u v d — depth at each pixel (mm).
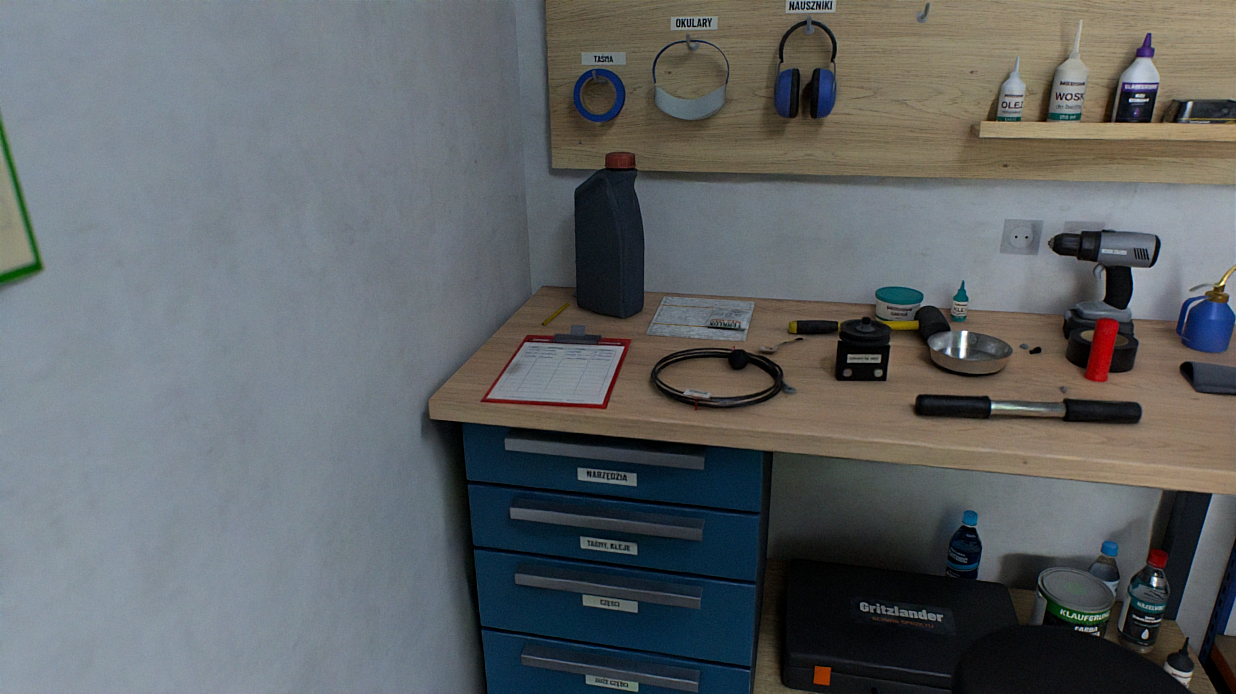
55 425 782
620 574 1596
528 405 1470
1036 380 1530
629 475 1508
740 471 1454
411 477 1526
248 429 1060
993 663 1178
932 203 1829
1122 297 1662
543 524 1593
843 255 1915
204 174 951
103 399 834
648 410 1444
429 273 1541
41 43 741
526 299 2093
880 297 1799
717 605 1571
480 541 1644
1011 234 1816
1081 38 1622
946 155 1756
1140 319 1811
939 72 1701
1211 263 1747
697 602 1537
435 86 1511
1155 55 1605
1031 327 1779
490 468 1573
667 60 1813
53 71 754
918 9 1667
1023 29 1639
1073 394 1473
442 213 1577
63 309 782
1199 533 1882
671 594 1546
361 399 1331
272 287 1088
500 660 1750
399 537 1496
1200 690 1772
